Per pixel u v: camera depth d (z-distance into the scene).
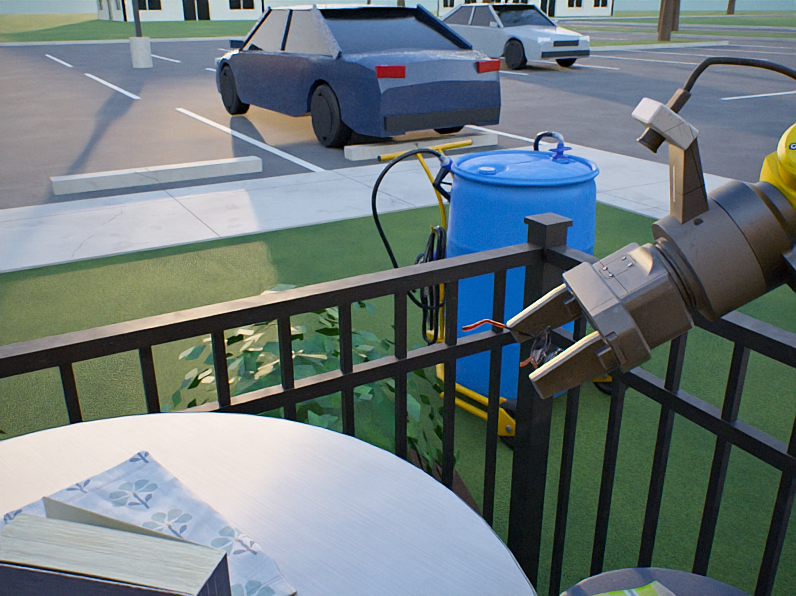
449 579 0.558
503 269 1.331
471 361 2.633
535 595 0.543
